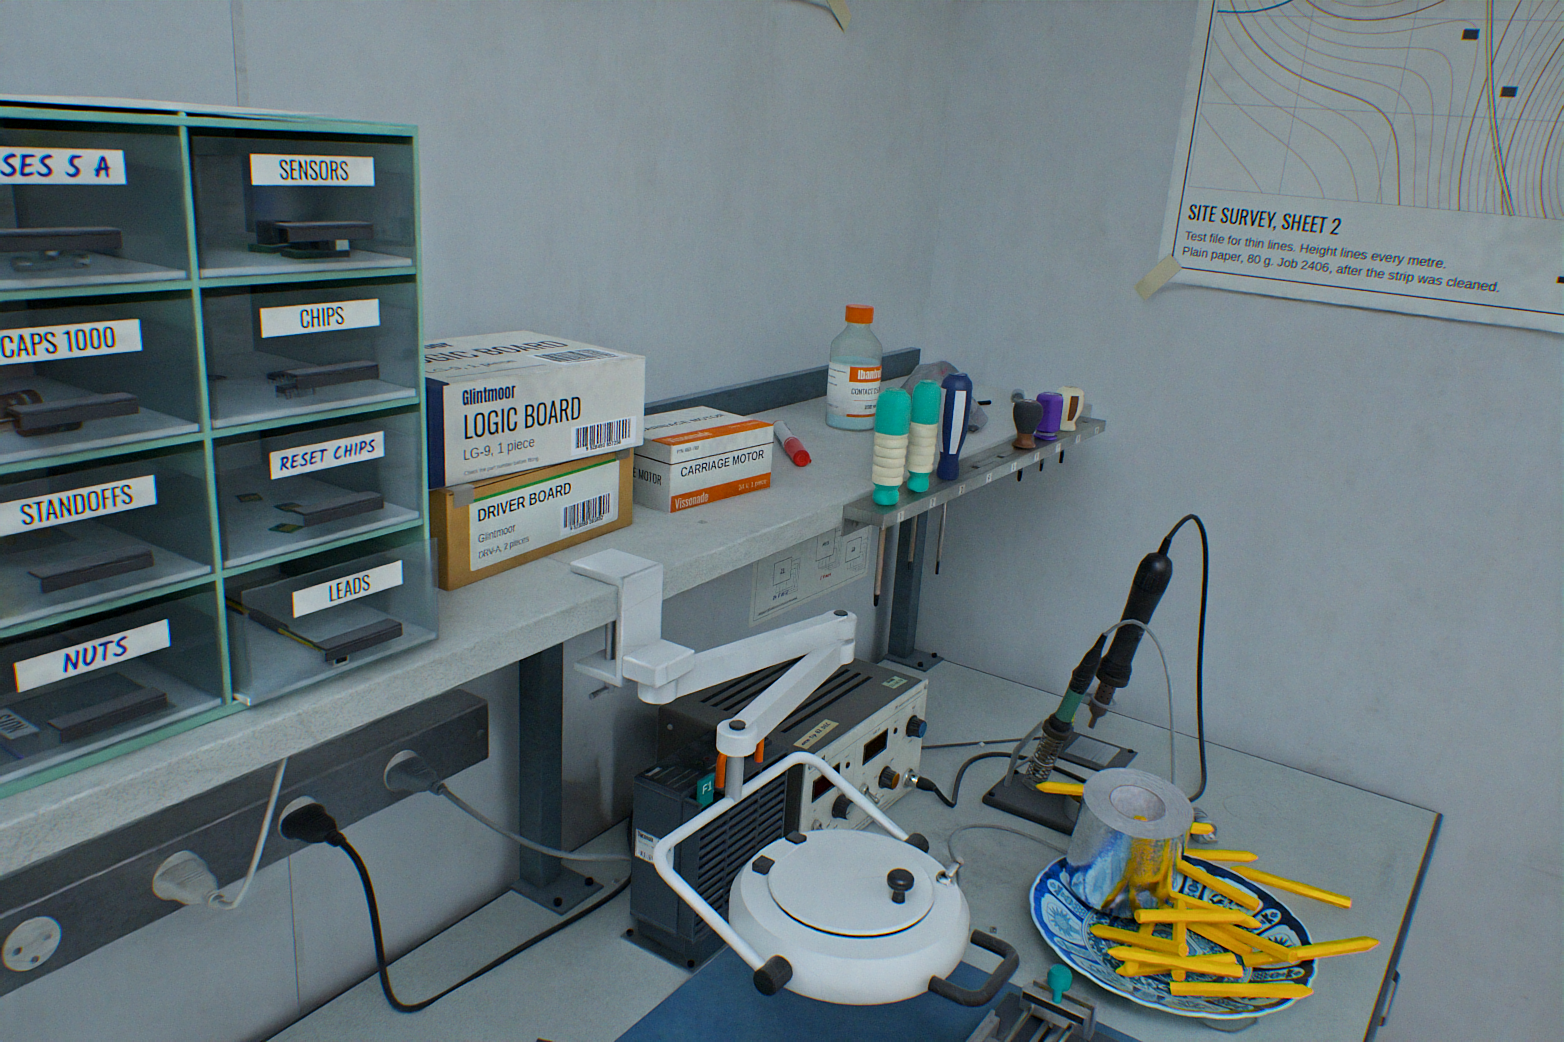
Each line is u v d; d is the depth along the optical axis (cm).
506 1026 103.2
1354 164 142.0
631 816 133.5
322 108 89.7
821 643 99.4
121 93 77.8
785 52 134.7
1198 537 162.0
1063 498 171.4
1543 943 149.4
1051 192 162.9
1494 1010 154.3
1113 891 118.6
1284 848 138.4
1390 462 147.2
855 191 153.1
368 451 67.7
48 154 50.8
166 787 59.8
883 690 137.6
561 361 89.7
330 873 106.3
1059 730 138.8
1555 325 134.4
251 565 63.5
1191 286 155.5
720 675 91.9
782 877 82.1
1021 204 165.5
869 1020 106.6
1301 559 155.3
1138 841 115.3
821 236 148.9
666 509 102.6
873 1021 106.5
